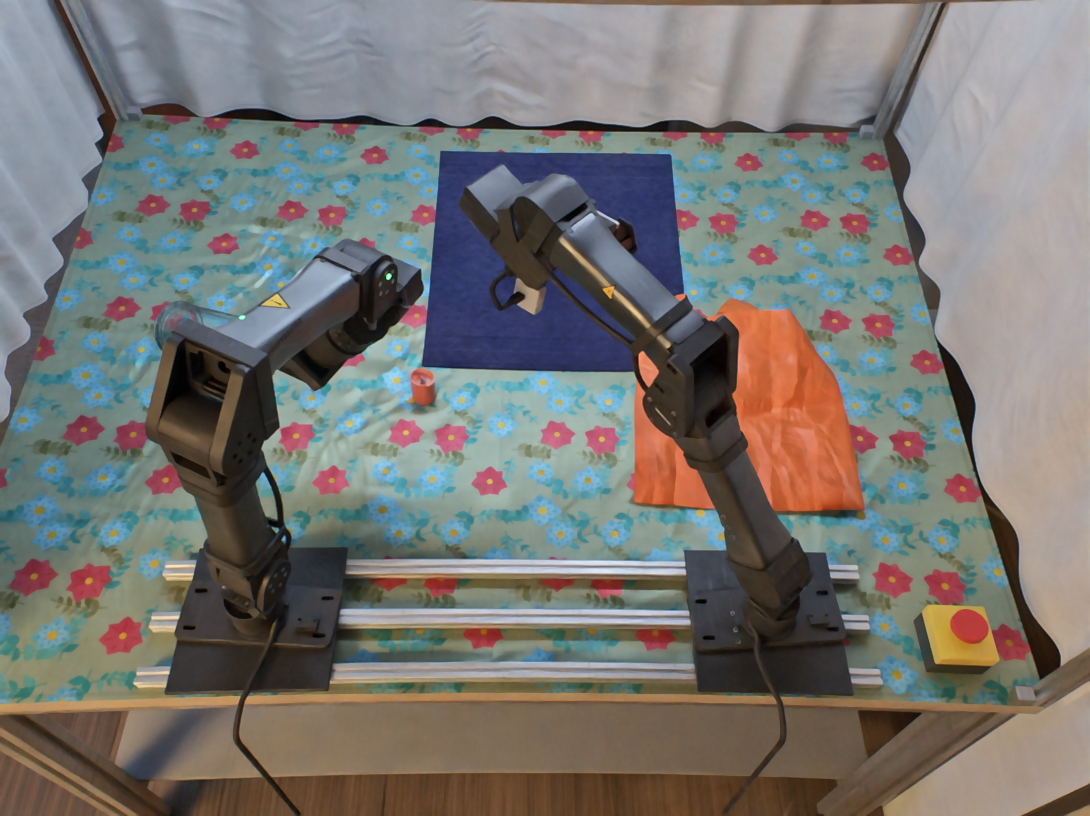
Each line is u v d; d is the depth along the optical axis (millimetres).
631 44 1667
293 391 1456
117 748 2016
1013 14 1385
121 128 1751
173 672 1195
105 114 1987
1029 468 1295
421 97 1754
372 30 1638
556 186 1026
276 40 1653
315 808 1959
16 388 2484
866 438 1437
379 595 1281
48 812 1953
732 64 1699
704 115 1788
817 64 1713
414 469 1387
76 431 1408
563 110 1780
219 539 1061
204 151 1728
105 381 1456
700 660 1217
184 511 1342
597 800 1977
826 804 1905
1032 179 1295
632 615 1254
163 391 914
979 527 1362
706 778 2007
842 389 1485
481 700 1240
